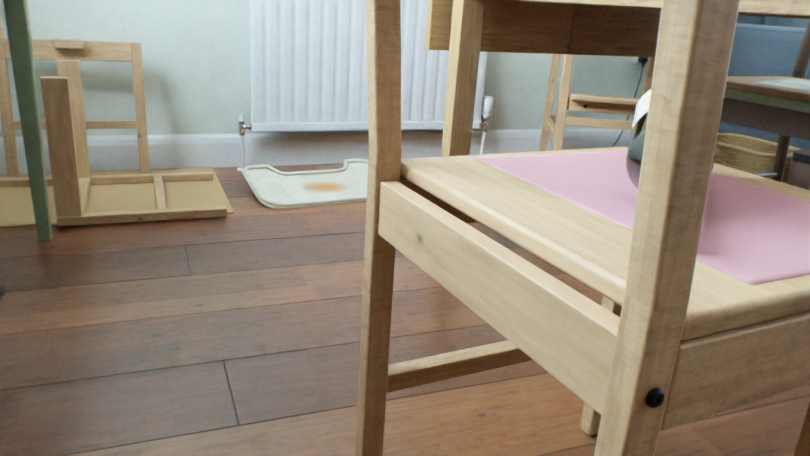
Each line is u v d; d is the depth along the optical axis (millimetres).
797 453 774
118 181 2076
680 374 398
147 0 2121
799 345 449
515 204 584
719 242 518
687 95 325
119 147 2222
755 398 446
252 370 1126
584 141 2906
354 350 1210
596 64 2814
